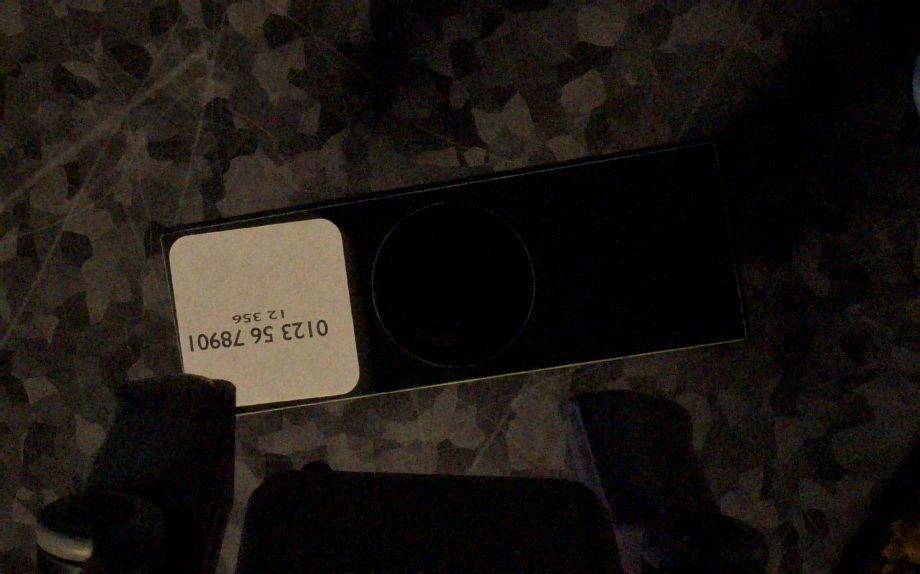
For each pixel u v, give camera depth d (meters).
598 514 0.130
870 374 0.275
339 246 0.285
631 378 0.280
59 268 0.293
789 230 0.276
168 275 0.289
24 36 0.292
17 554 0.297
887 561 0.263
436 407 0.285
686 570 0.195
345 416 0.287
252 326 0.287
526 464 0.283
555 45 0.279
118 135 0.291
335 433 0.288
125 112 0.290
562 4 0.279
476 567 0.121
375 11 0.283
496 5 0.280
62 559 0.194
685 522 0.200
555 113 0.280
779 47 0.274
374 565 0.120
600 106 0.279
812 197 0.275
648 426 0.226
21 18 0.292
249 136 0.287
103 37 0.290
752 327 0.277
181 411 0.223
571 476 0.231
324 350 0.286
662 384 0.280
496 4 0.280
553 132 0.280
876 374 0.275
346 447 0.288
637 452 0.218
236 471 0.290
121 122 0.290
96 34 0.290
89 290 0.293
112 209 0.291
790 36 0.274
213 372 0.289
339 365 0.286
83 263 0.293
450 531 0.125
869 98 0.273
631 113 0.278
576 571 0.121
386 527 0.125
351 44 0.284
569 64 0.279
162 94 0.289
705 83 0.276
